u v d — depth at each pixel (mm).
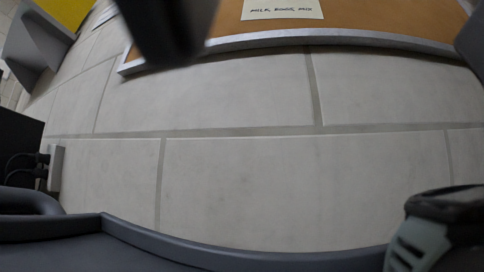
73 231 101
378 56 178
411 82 156
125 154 233
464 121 115
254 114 199
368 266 76
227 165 190
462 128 115
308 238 147
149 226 192
